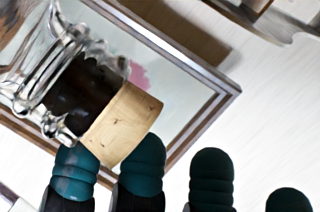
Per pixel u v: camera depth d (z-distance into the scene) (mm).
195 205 160
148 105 93
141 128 91
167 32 555
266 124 555
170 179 620
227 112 565
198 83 505
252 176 583
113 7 471
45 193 161
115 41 496
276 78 534
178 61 491
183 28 547
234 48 537
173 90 510
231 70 546
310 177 561
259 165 575
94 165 163
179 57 484
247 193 593
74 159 161
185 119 519
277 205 145
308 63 518
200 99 511
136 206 163
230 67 546
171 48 481
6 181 708
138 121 91
